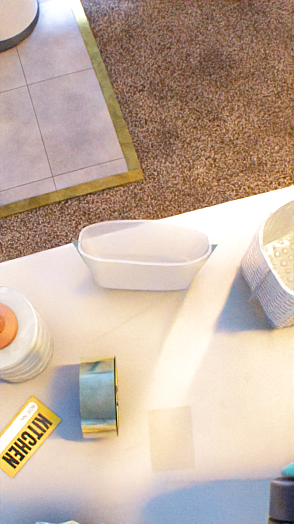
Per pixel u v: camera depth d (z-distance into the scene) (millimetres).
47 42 1666
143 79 1606
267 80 1554
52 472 682
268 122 1525
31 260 741
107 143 1567
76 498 672
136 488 666
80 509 669
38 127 1604
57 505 673
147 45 1623
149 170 1543
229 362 682
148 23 1642
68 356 709
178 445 670
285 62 1559
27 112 1619
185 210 1505
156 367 693
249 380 675
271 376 672
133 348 701
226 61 1583
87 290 723
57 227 1538
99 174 1550
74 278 729
